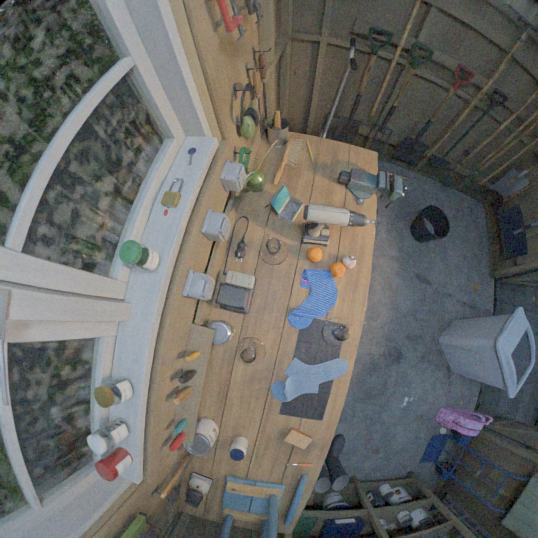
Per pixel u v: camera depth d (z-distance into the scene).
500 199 1.521
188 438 0.586
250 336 0.815
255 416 0.757
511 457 0.693
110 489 0.265
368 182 0.838
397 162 1.898
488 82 0.596
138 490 0.350
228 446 0.730
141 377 0.384
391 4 0.498
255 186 0.871
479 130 1.111
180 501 0.656
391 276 1.733
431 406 1.508
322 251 0.871
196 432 0.630
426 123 1.226
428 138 1.491
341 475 1.088
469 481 0.962
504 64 0.393
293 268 0.860
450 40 0.552
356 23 0.692
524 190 1.231
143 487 0.374
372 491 1.213
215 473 0.701
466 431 1.092
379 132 1.574
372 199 0.914
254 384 0.781
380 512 0.904
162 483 0.504
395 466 1.401
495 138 1.075
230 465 0.711
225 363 0.797
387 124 1.534
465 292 1.695
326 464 1.348
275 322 0.824
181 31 0.217
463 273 1.729
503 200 1.466
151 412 0.445
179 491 0.661
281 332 0.817
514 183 1.244
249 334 0.816
